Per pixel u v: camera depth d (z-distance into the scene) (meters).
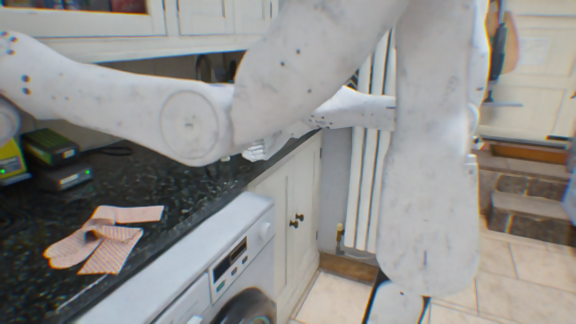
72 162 0.949
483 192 2.573
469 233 0.499
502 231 2.390
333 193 1.839
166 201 0.852
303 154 1.515
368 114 0.785
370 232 1.697
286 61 0.308
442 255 0.527
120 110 0.383
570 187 2.267
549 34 2.649
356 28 0.291
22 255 0.645
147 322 0.585
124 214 0.784
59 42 0.740
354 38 0.297
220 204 0.896
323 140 1.761
